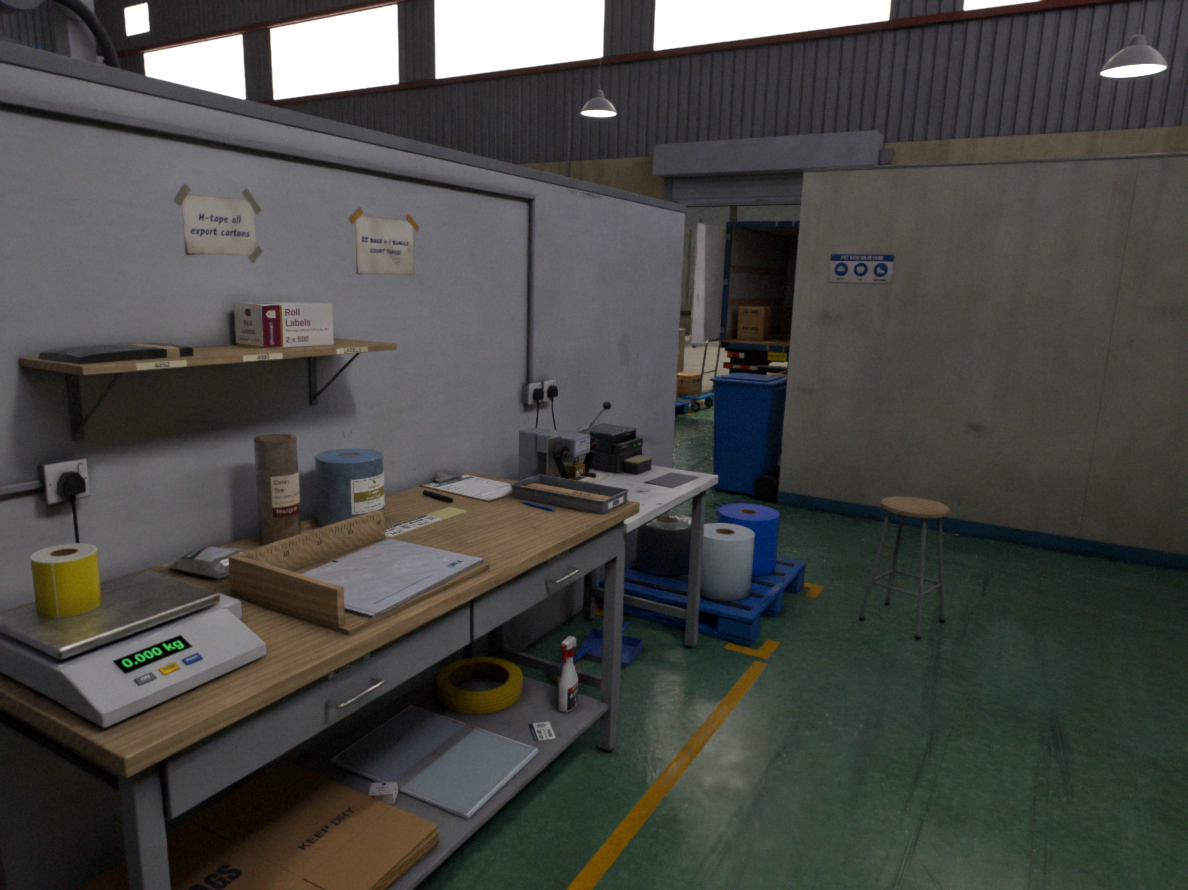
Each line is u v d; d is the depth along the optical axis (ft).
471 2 39.082
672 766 8.840
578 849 7.508
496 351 10.084
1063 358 16.129
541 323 10.892
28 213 5.355
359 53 43.131
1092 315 15.763
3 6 10.728
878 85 30.599
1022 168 15.957
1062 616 13.287
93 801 6.256
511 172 9.869
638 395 13.786
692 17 33.746
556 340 11.276
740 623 11.852
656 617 12.579
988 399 16.938
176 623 4.750
